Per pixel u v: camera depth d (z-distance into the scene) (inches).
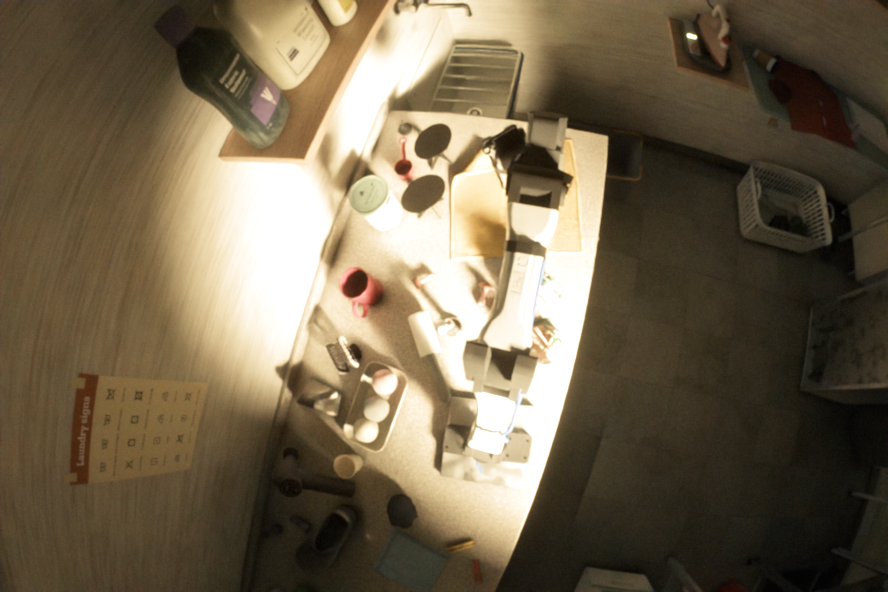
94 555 13.82
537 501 57.69
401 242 37.94
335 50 22.09
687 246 61.76
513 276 16.68
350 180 39.81
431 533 29.62
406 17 41.19
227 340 27.35
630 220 66.25
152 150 17.32
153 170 17.81
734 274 57.54
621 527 51.94
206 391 25.66
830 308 42.52
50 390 12.73
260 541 33.21
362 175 41.10
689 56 34.99
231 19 15.45
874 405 34.38
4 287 9.80
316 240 36.84
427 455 31.81
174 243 20.75
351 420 34.03
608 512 53.55
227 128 22.49
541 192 16.84
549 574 52.71
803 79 29.76
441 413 32.54
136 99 15.07
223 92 16.11
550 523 55.84
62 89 10.47
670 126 60.83
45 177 11.16
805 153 45.38
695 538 46.55
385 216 35.83
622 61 50.93
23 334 11.07
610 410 58.75
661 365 58.10
